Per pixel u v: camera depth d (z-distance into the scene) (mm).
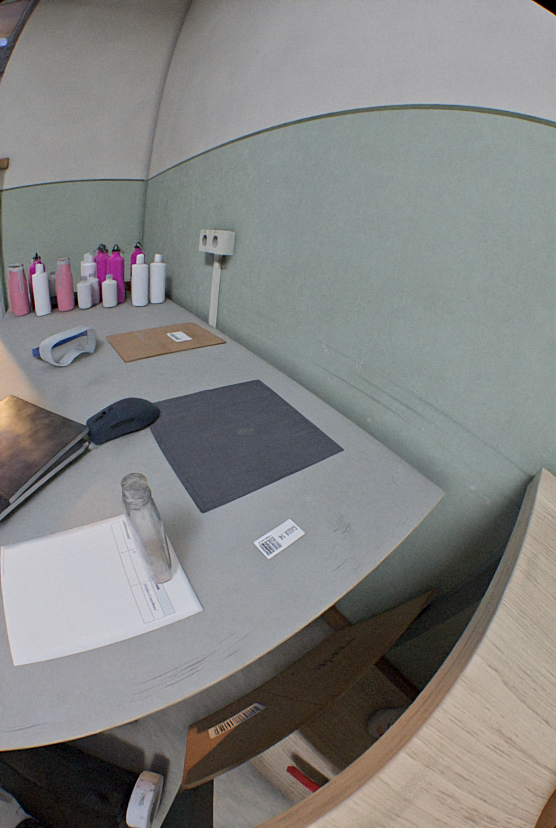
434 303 390
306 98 387
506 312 304
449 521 454
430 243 359
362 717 450
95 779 212
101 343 717
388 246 417
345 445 501
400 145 315
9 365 561
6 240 925
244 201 663
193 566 284
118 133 920
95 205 1127
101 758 336
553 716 55
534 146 159
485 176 243
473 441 395
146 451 416
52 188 921
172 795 292
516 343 305
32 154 725
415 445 487
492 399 355
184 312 1031
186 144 807
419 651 552
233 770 400
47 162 808
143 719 488
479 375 364
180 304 1154
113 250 941
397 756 68
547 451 296
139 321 896
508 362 322
